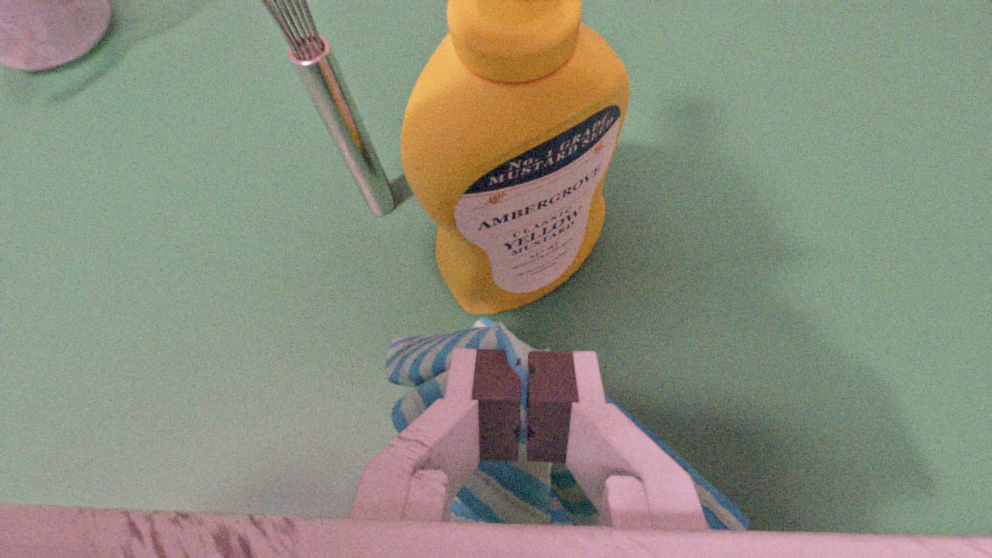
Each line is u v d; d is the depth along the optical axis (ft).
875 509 0.787
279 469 0.863
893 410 0.847
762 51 1.199
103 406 0.926
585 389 0.322
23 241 1.089
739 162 1.071
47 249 1.077
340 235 1.050
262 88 1.238
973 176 1.026
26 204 1.131
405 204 1.073
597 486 0.310
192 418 0.907
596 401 0.313
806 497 0.800
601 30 1.256
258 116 1.200
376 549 0.203
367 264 1.018
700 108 1.137
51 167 1.172
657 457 0.273
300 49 0.722
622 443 0.282
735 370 0.890
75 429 0.910
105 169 1.160
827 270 0.959
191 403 0.919
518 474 0.391
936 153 1.054
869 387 0.865
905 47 1.181
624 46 1.229
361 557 0.200
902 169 1.042
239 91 1.238
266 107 1.211
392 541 0.207
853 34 1.206
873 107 1.113
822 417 0.849
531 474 0.393
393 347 0.621
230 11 1.365
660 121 1.128
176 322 0.988
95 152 1.183
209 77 1.264
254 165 1.139
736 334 0.917
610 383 0.893
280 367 0.938
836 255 0.970
